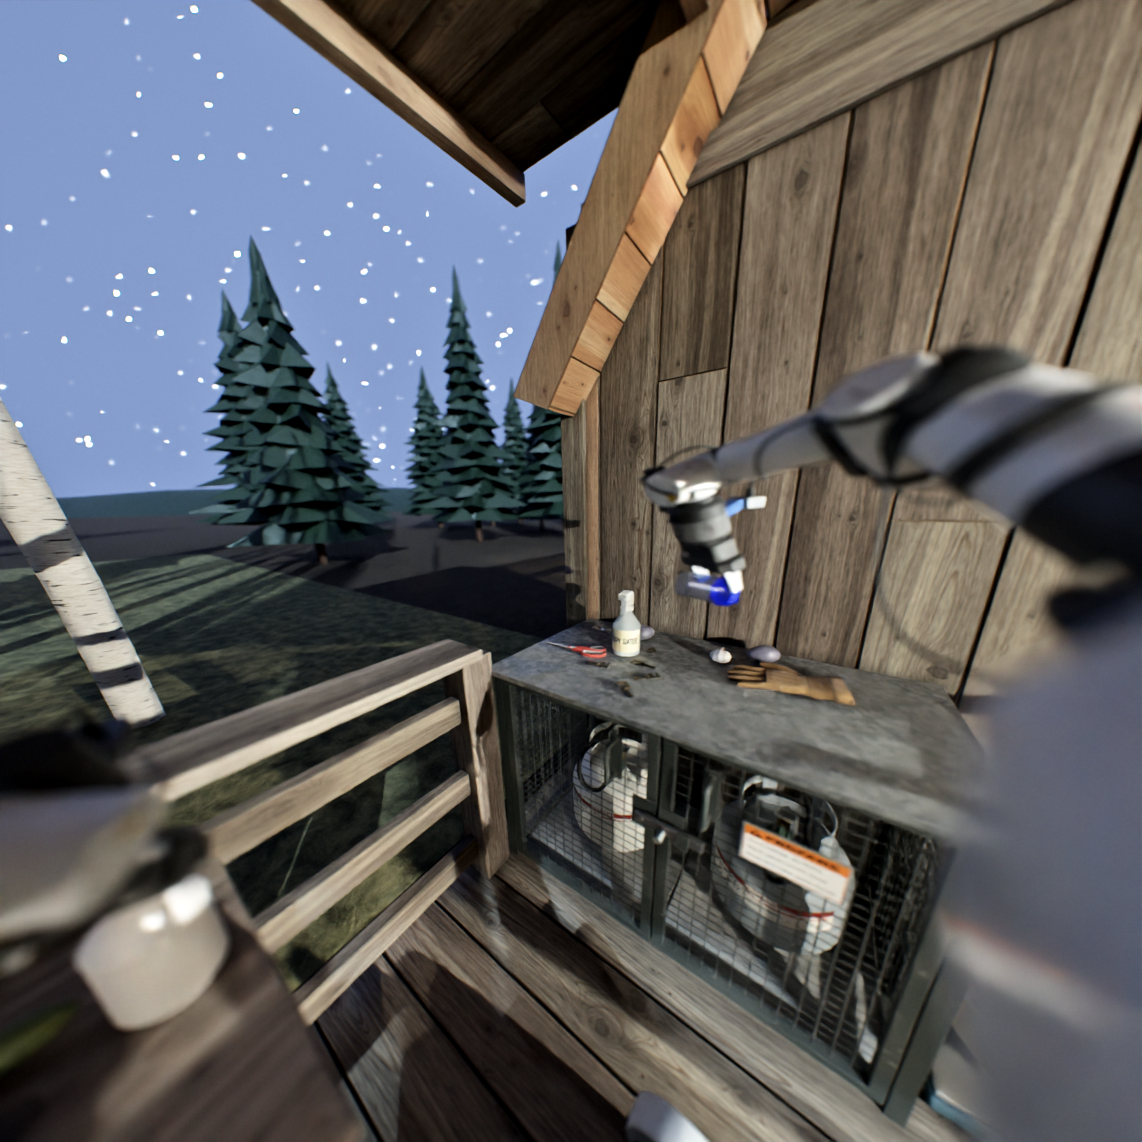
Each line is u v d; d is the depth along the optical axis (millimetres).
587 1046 735
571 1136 629
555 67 821
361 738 1732
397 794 1392
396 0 691
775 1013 747
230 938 398
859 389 304
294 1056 312
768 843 636
